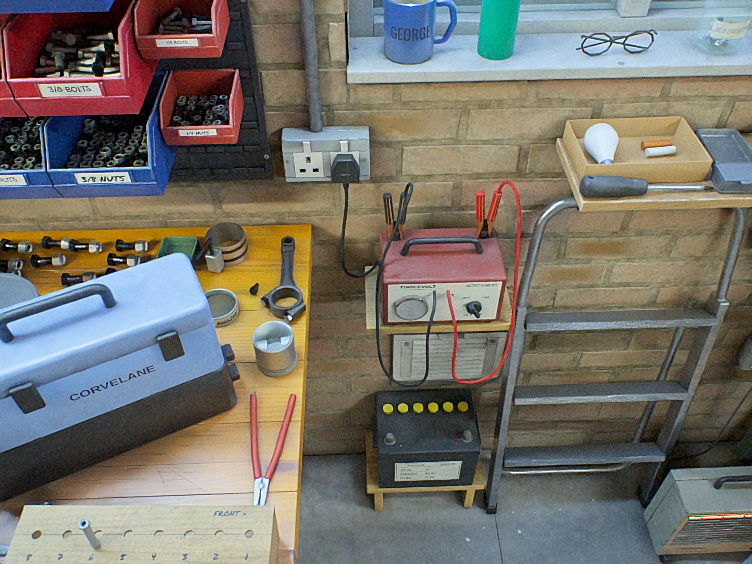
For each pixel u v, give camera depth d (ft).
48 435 2.754
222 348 3.104
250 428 3.150
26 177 3.061
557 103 3.649
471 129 3.744
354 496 5.969
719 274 4.673
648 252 4.488
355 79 3.421
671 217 4.273
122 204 4.037
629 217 4.265
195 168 3.831
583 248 4.440
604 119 3.683
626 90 3.600
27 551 2.423
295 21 3.268
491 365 5.283
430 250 3.977
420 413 5.355
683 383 5.044
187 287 2.774
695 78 3.565
